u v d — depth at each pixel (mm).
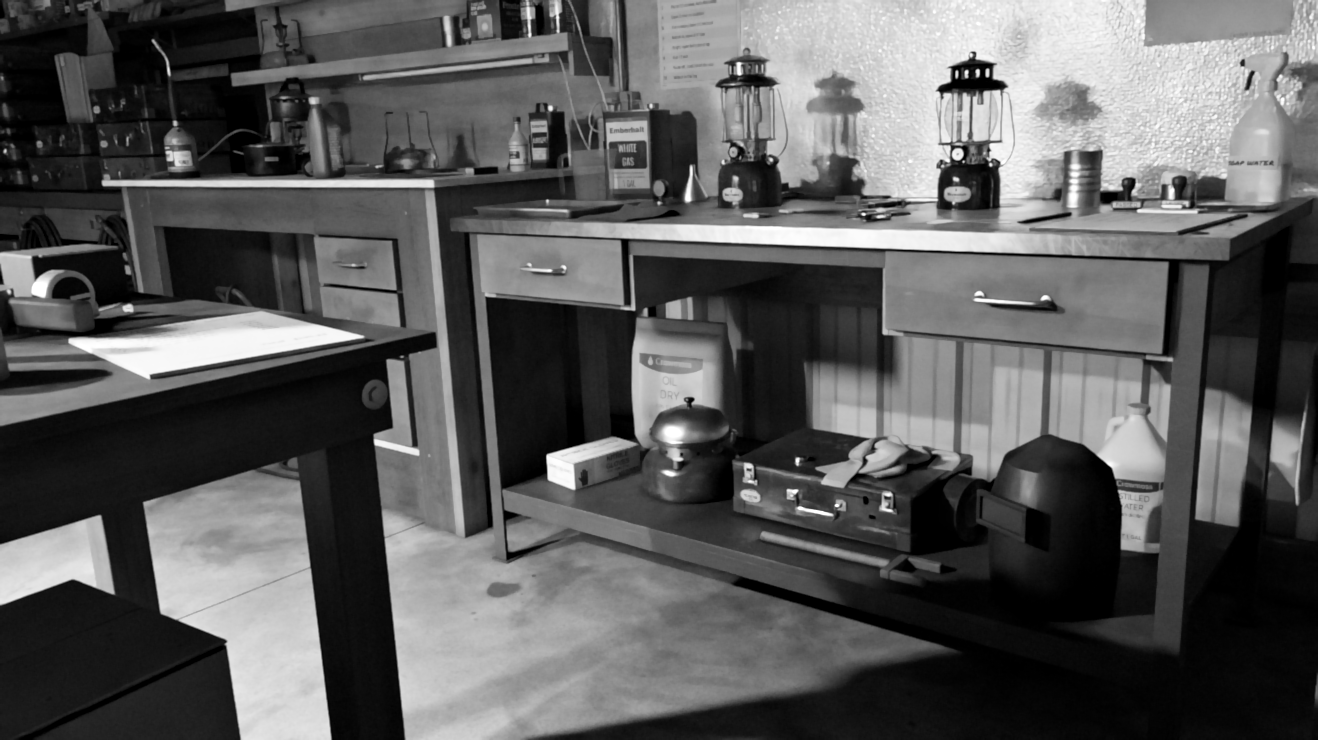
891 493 2147
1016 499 1850
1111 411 2521
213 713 1188
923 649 2183
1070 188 2086
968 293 1757
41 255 1402
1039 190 2374
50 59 4795
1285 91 2046
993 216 1972
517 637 2310
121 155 4203
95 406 875
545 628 2346
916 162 2545
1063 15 2269
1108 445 2150
